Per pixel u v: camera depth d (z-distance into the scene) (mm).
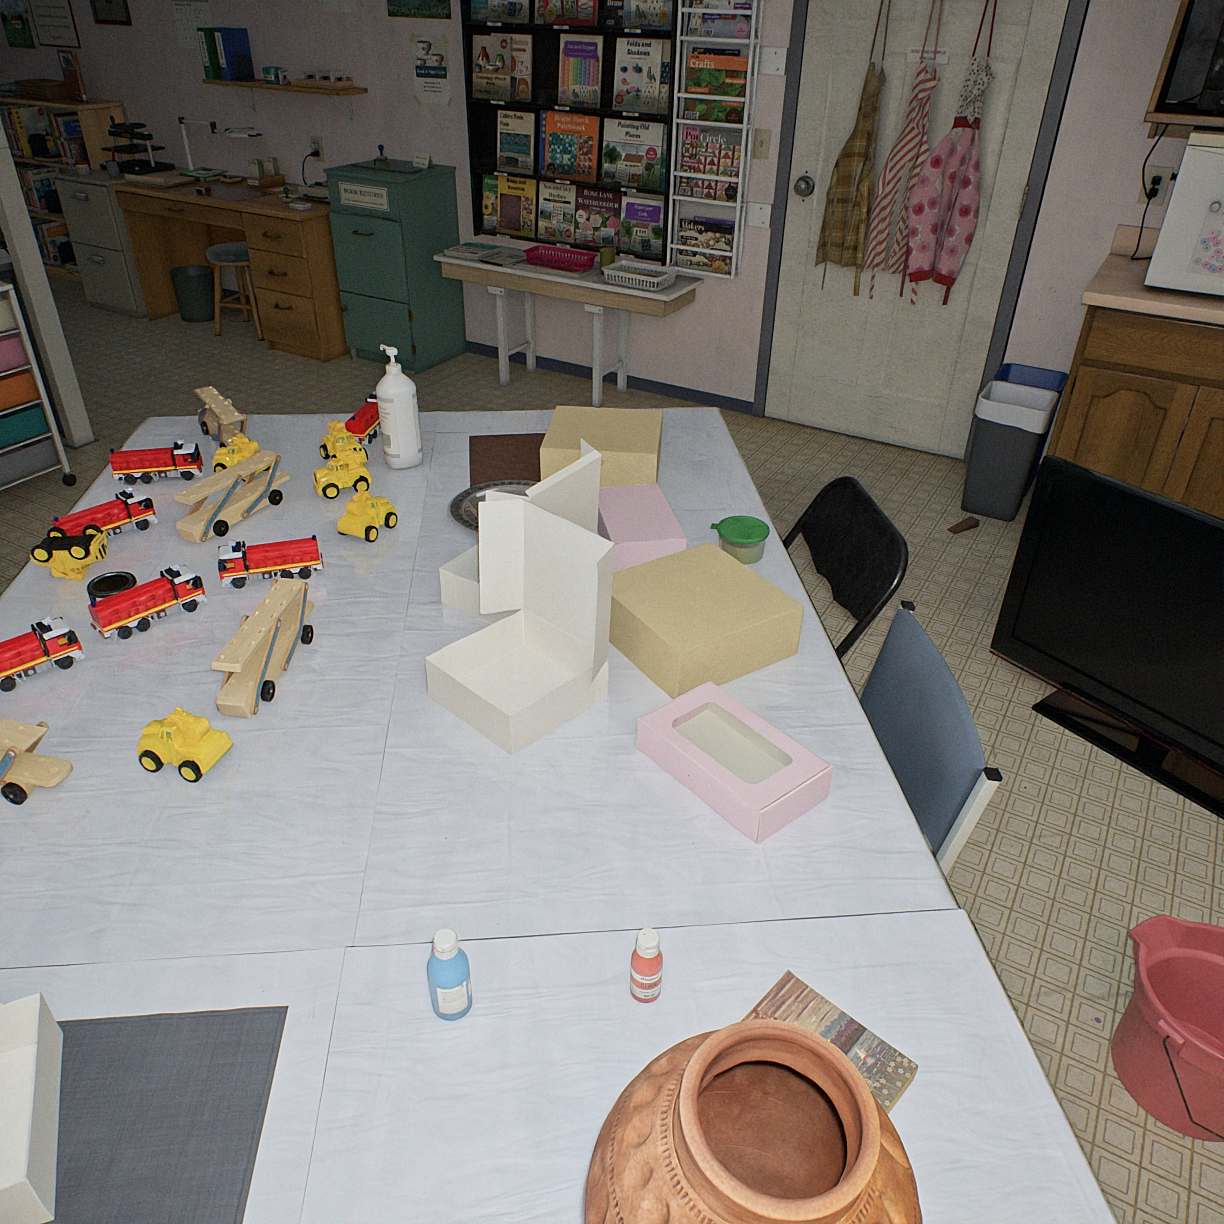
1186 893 2210
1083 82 3356
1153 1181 1674
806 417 4451
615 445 2180
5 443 3579
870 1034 1058
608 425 2276
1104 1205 935
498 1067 1042
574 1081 1031
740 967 1154
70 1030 1067
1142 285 3166
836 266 4067
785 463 4139
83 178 5358
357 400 4655
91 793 1376
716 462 2358
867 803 1388
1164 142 3320
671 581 1695
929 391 4114
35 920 1191
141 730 1492
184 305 5581
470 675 1622
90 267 5644
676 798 1390
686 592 1666
